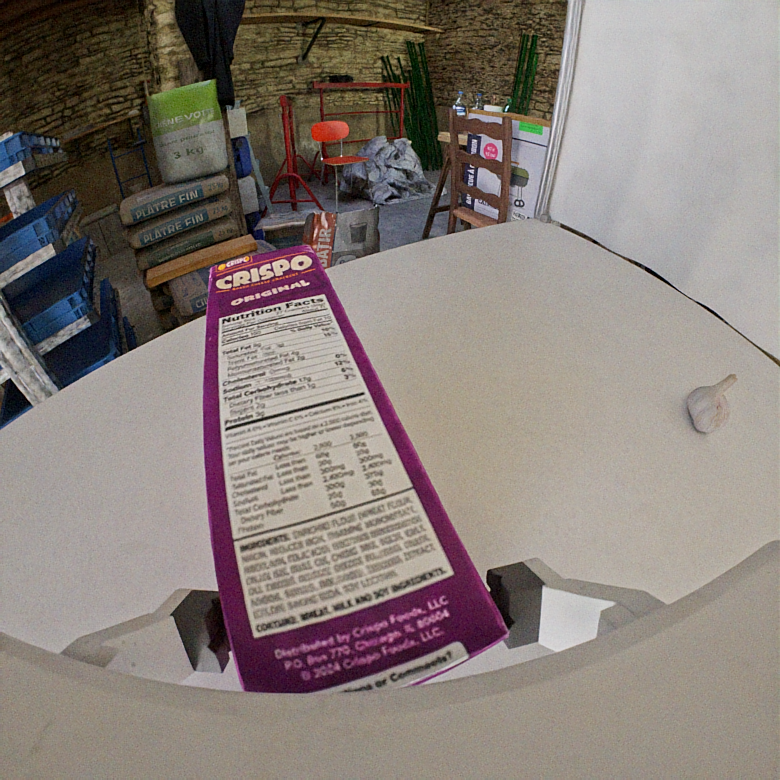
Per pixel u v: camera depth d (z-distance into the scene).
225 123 1.374
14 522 0.200
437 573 0.075
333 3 2.237
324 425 0.103
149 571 0.202
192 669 0.060
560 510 0.252
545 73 2.490
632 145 0.473
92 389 0.324
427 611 0.069
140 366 0.351
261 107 2.824
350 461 0.095
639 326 0.436
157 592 0.193
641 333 0.424
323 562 0.076
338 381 0.116
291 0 2.003
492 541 0.236
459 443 0.294
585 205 0.647
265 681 0.056
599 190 0.598
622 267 0.578
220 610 0.072
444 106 3.658
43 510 0.216
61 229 0.491
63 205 0.515
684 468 0.275
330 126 2.484
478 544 0.235
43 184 1.821
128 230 1.178
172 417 0.302
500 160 1.276
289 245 1.927
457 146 1.311
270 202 2.495
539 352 0.380
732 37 0.185
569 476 0.273
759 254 0.377
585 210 0.654
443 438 0.298
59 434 0.277
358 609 0.069
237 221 1.827
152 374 0.342
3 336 0.396
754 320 0.433
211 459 0.092
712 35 0.213
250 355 0.122
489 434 0.301
